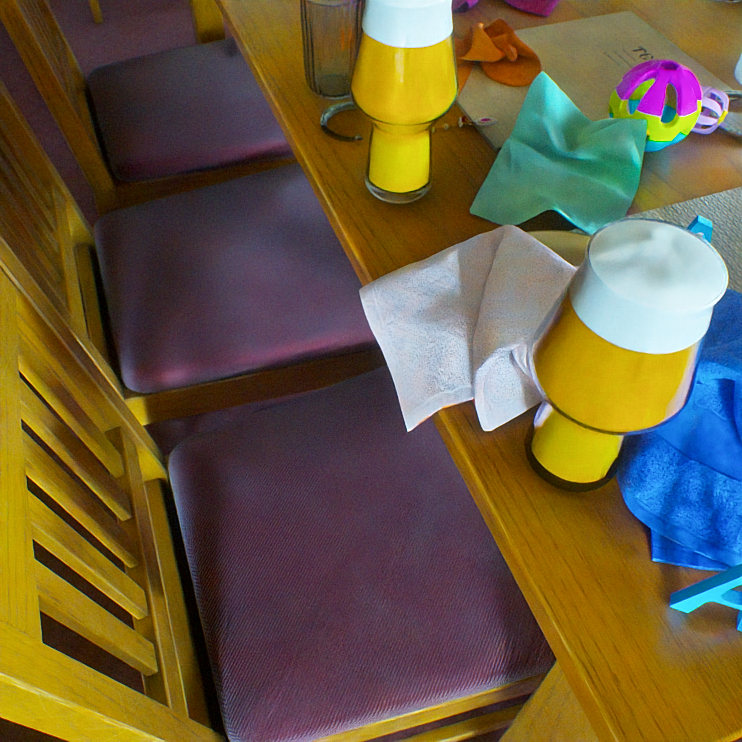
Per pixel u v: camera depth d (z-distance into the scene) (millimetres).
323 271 986
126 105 1252
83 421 629
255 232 1030
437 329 524
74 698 395
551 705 534
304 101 748
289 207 1072
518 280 527
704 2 909
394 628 680
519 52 796
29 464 482
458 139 708
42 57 980
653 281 322
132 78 1301
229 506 762
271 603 694
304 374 955
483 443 482
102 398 695
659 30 860
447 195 652
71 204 1027
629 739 369
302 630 676
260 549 728
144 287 968
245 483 776
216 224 1041
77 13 2432
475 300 541
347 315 946
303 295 958
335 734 662
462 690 667
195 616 789
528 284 523
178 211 1066
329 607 689
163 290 960
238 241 1017
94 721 420
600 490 461
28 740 1025
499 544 454
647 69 647
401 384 531
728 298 505
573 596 416
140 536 658
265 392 962
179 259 995
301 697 647
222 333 920
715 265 333
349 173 670
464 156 690
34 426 528
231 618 692
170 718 534
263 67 791
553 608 412
